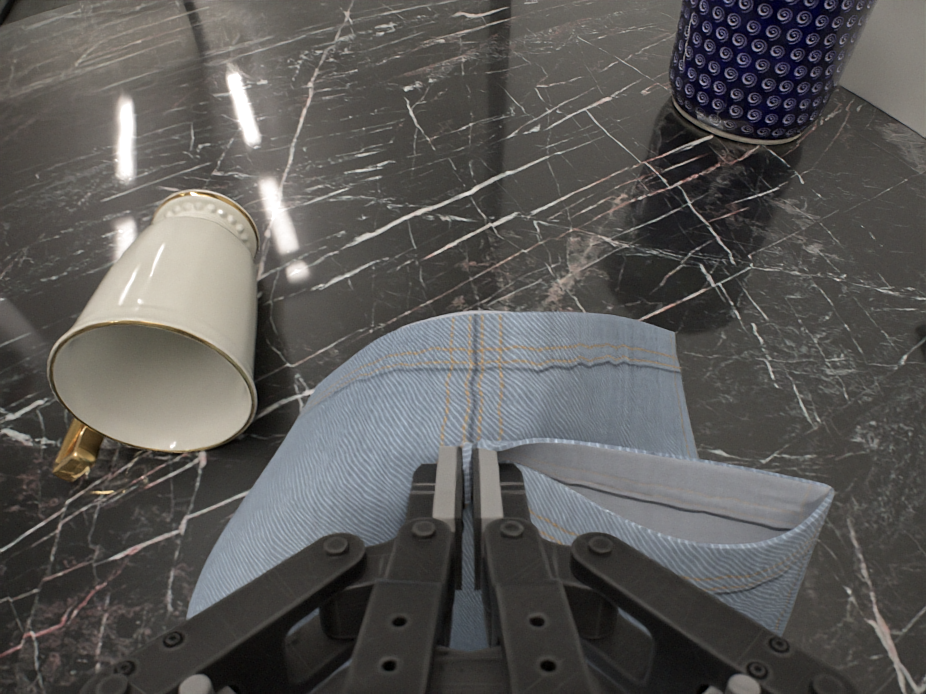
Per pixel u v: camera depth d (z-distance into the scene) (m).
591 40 0.538
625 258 0.334
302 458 0.184
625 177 0.386
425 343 0.182
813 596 0.208
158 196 0.383
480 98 0.460
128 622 0.205
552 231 0.350
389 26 0.566
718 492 0.153
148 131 0.443
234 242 0.269
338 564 0.108
